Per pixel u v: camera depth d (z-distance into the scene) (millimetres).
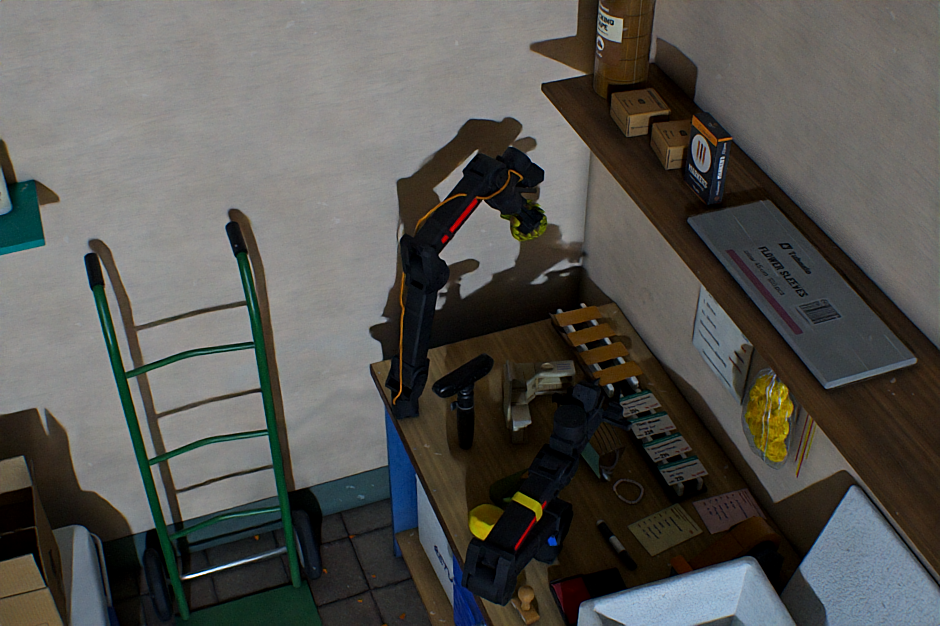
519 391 2628
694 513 2512
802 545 2405
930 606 1967
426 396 2779
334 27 2499
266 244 2788
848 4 1852
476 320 3189
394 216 2872
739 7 2157
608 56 2340
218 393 3025
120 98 2424
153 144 2518
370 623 3183
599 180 2952
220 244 2741
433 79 2668
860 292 1945
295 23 2461
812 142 2042
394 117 2695
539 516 2215
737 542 2300
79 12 2278
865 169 1917
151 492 2822
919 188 1798
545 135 2881
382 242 2909
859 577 2116
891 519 2077
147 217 2625
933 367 1808
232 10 2392
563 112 2379
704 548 2441
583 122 2338
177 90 2459
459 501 2540
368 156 2736
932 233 1793
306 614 3195
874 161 1889
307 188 2731
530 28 2674
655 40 2497
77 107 2401
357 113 2653
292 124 2611
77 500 3081
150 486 2808
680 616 2143
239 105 2534
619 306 3020
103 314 2493
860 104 1887
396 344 3140
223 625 3166
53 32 2284
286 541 3122
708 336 2580
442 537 2990
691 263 2007
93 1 2275
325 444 3281
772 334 1867
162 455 2785
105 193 2549
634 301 2924
